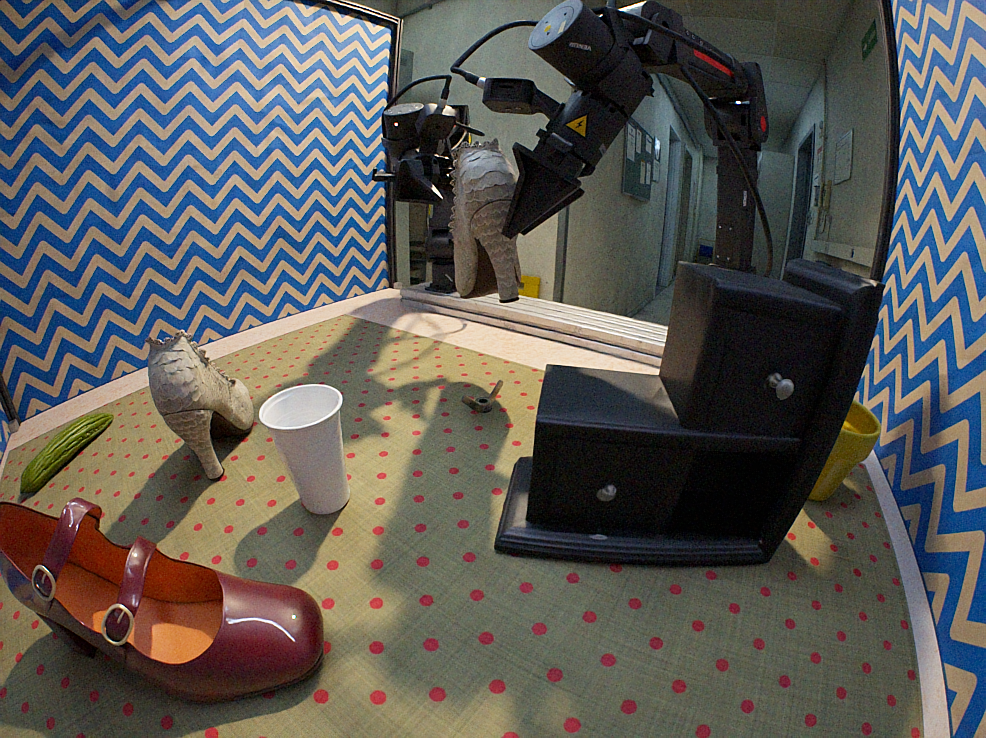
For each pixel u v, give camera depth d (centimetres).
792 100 256.7
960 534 14.2
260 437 37.7
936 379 24.1
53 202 28.0
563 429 23.4
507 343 68.0
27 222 24.5
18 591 6.5
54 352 34.4
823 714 11.1
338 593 21.9
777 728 11.6
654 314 360.2
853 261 139.6
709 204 714.7
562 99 154.9
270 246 71.8
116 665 10.6
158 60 33.9
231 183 58.7
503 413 46.0
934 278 25.7
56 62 17.0
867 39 81.5
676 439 22.4
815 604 19.0
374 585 23.1
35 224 26.0
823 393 18.9
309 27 56.3
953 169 19.0
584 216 198.1
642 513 25.7
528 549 26.1
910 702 8.5
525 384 53.2
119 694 9.0
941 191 22.4
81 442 27.8
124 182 39.1
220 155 54.2
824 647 15.5
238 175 59.4
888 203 36.9
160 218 48.0
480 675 17.5
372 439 39.6
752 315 18.9
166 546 21.3
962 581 11.7
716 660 17.1
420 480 34.2
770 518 23.0
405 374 54.7
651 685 16.4
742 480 28.8
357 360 58.7
